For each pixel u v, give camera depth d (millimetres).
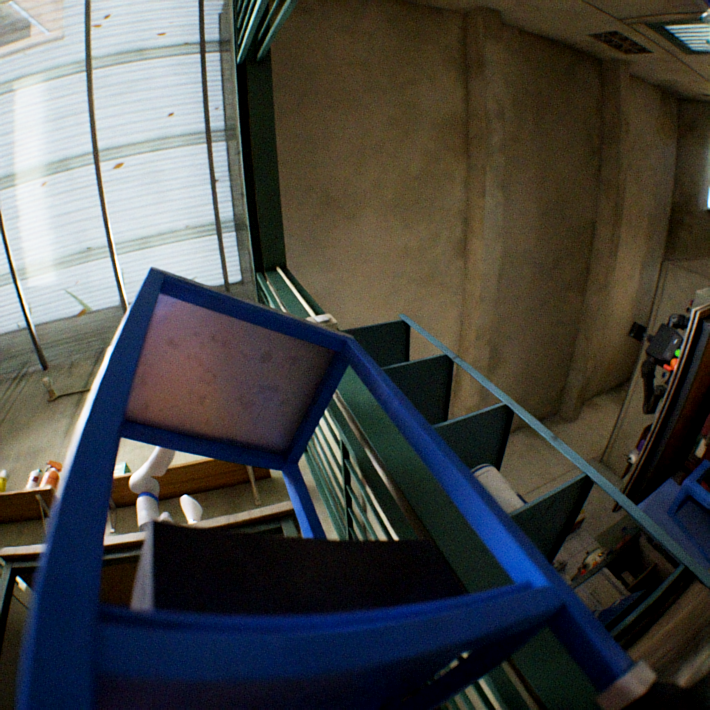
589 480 773
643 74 3352
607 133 3667
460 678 299
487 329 3941
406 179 3258
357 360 668
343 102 2793
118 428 230
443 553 556
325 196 3096
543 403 5371
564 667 349
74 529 147
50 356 2501
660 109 3910
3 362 2616
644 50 2610
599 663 200
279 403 759
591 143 3750
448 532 593
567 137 3608
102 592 793
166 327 620
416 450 480
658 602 553
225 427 740
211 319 643
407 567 317
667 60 2596
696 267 3146
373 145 3033
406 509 685
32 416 1930
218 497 1459
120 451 1693
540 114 3383
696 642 367
